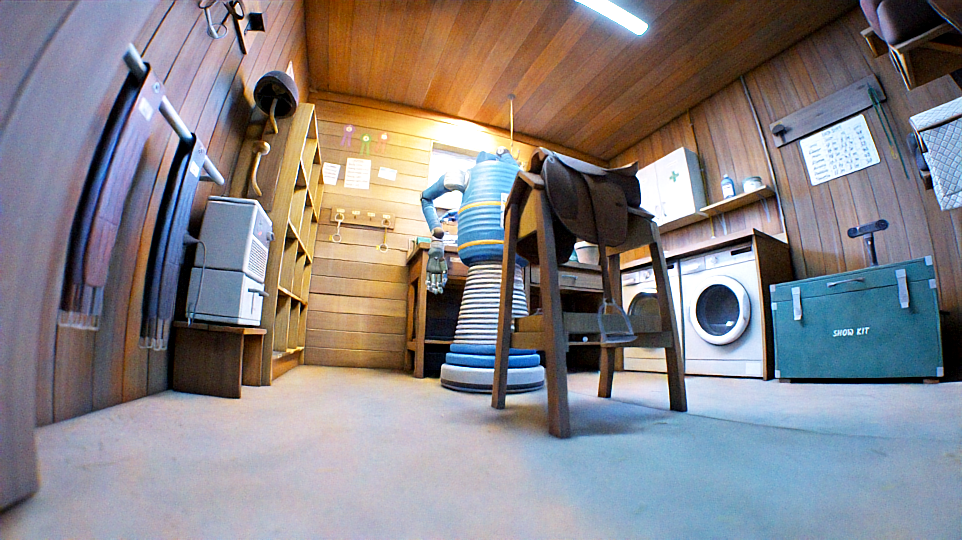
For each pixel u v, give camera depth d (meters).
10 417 0.165
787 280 1.786
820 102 1.576
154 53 0.591
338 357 2.414
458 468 0.631
